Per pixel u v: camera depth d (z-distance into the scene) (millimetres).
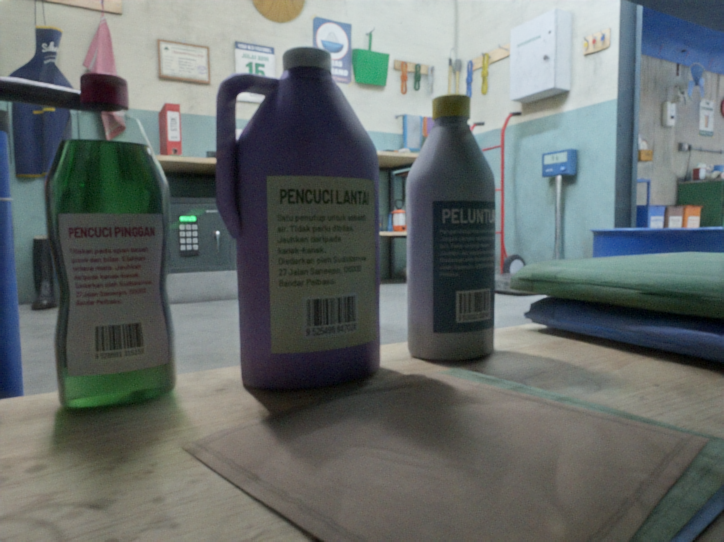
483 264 503
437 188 486
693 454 282
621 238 1236
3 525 230
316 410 359
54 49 2609
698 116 5789
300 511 232
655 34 5120
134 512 239
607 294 537
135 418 360
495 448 293
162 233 396
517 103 3486
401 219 3340
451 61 3905
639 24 2862
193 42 3060
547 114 3269
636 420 335
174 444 315
